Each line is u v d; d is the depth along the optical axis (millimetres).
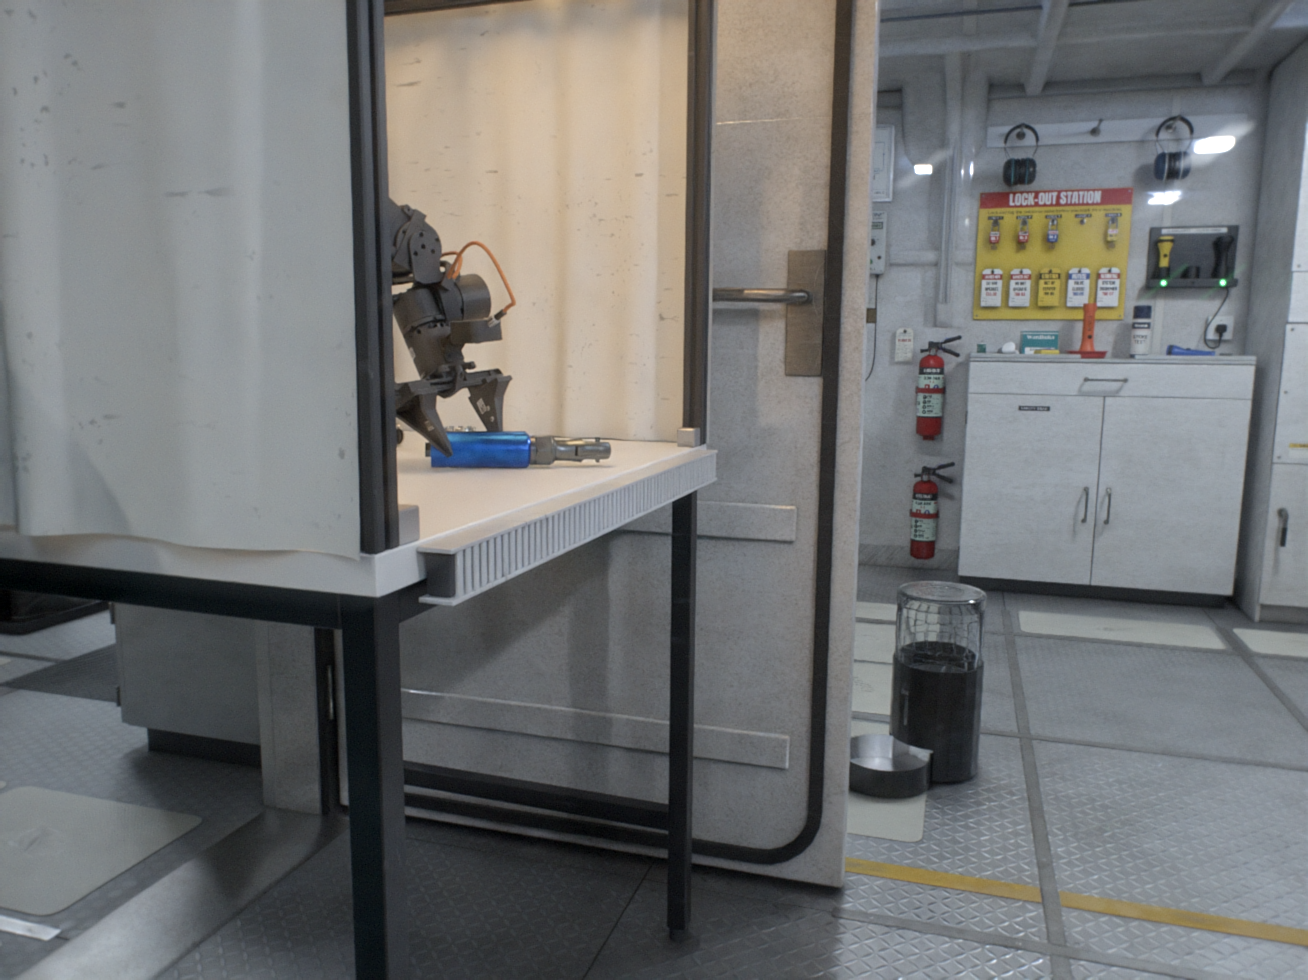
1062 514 3718
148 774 2180
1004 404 3724
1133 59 3514
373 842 755
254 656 2164
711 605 1723
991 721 2530
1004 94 3852
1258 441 3537
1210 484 3555
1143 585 3669
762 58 1569
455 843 1893
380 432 701
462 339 1124
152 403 738
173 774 2181
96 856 1831
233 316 696
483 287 1221
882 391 4200
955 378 4105
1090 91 3768
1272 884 1774
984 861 1844
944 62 3461
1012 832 1955
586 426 1586
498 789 1660
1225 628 3386
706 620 1730
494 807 1907
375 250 693
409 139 1611
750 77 1579
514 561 845
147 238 716
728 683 1734
